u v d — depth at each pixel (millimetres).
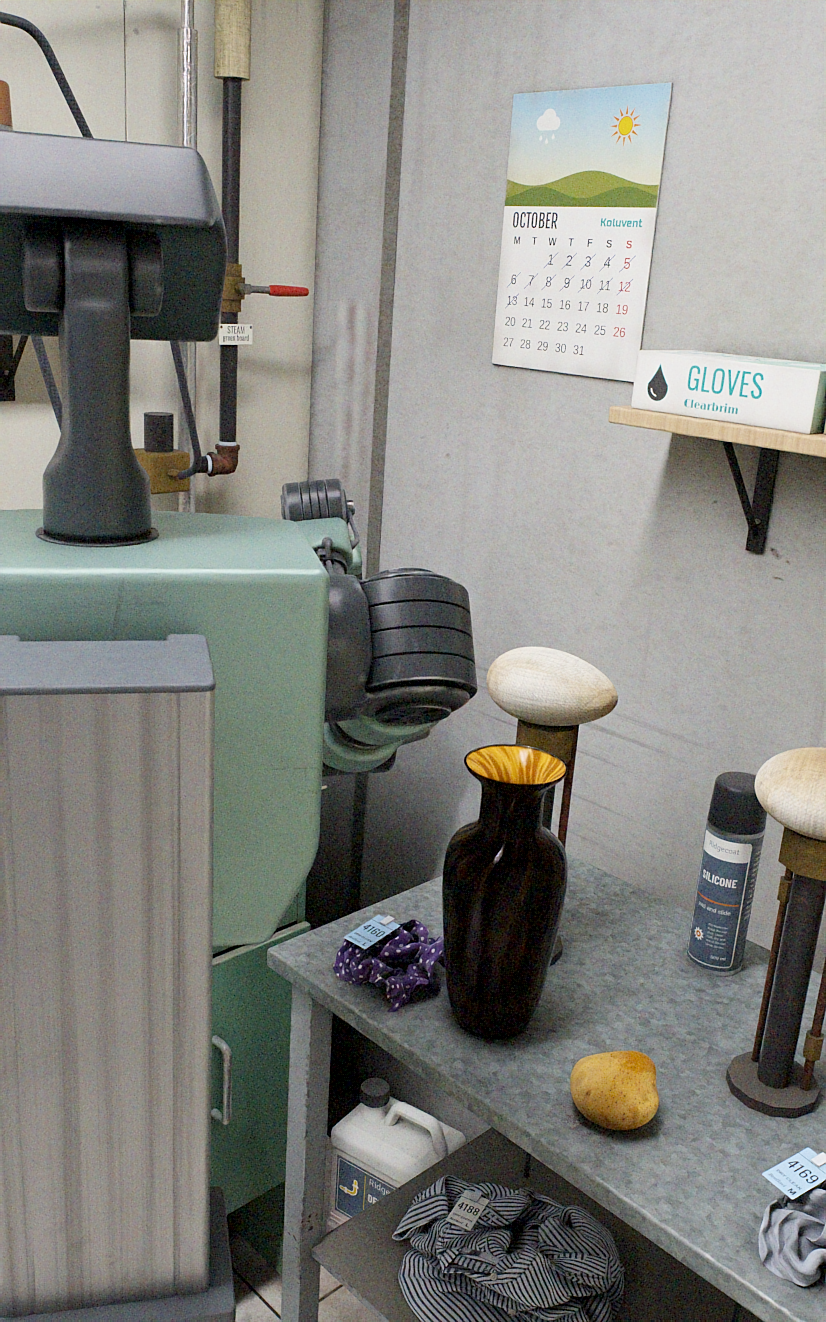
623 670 1692
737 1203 1047
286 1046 1713
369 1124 1937
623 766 1723
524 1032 1265
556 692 1271
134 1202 744
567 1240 1461
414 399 1896
